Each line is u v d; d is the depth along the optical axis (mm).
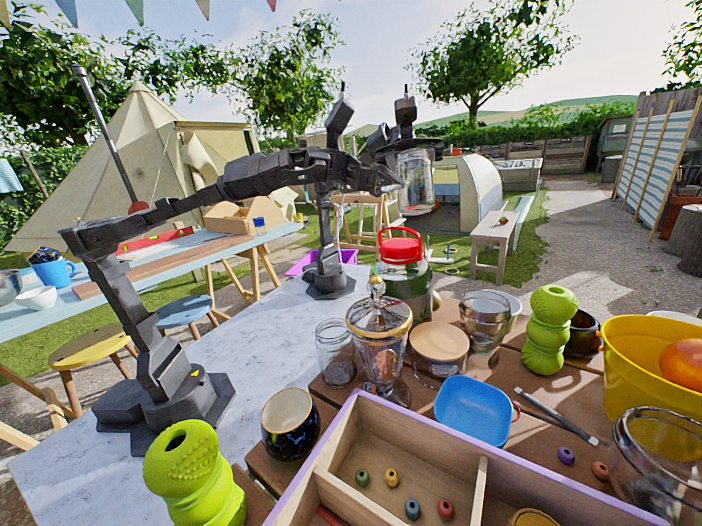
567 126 7720
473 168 3705
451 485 328
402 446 367
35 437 1295
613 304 1799
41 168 5408
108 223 387
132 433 552
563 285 2083
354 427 379
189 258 1195
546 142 7340
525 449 363
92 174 3434
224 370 708
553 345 432
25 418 1408
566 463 338
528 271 2352
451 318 650
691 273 2034
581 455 349
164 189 3366
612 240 2799
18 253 5090
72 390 1170
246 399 613
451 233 3554
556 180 6568
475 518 246
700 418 290
